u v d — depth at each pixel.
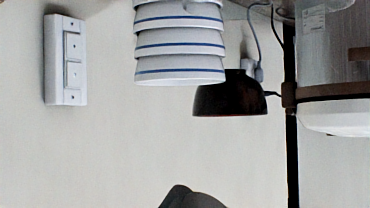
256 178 1.600
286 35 2.043
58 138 0.922
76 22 0.932
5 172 0.824
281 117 1.783
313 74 1.175
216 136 1.400
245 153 1.542
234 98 0.951
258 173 1.613
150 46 0.815
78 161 0.962
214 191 1.380
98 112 1.012
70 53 0.910
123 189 1.067
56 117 0.919
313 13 1.172
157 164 1.170
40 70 0.892
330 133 1.229
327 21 1.142
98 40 1.019
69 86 0.909
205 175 1.344
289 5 1.546
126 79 1.088
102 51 1.028
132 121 1.100
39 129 0.886
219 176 1.406
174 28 0.811
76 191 0.954
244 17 1.568
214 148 1.388
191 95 1.300
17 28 0.853
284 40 2.159
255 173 1.595
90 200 0.985
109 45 1.046
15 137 0.843
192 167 1.293
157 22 0.810
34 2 0.885
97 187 1.002
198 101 0.976
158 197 1.168
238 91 0.955
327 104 1.139
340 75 1.121
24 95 0.861
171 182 1.214
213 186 1.377
